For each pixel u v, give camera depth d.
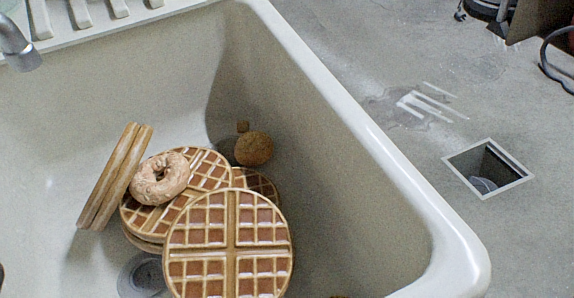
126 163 0.666
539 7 1.907
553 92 1.779
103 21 0.739
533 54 1.936
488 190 1.633
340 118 0.560
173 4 0.757
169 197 0.685
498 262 1.348
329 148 0.634
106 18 0.744
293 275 0.676
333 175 0.661
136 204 0.709
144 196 0.685
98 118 0.821
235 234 0.635
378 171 0.506
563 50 1.931
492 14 2.059
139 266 0.717
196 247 0.619
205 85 0.869
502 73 1.880
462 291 0.399
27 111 0.764
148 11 0.749
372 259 0.636
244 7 0.771
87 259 0.735
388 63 2.002
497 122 1.706
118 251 0.739
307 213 0.745
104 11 0.758
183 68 0.827
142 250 0.736
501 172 1.658
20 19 0.759
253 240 0.638
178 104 0.871
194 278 0.607
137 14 0.745
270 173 0.811
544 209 1.450
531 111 1.726
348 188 0.620
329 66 2.033
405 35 2.124
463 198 1.501
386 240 0.560
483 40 2.035
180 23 0.773
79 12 0.732
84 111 0.802
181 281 0.603
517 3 1.869
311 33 2.218
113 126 0.843
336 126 0.577
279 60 0.706
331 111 0.575
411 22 2.186
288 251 0.645
